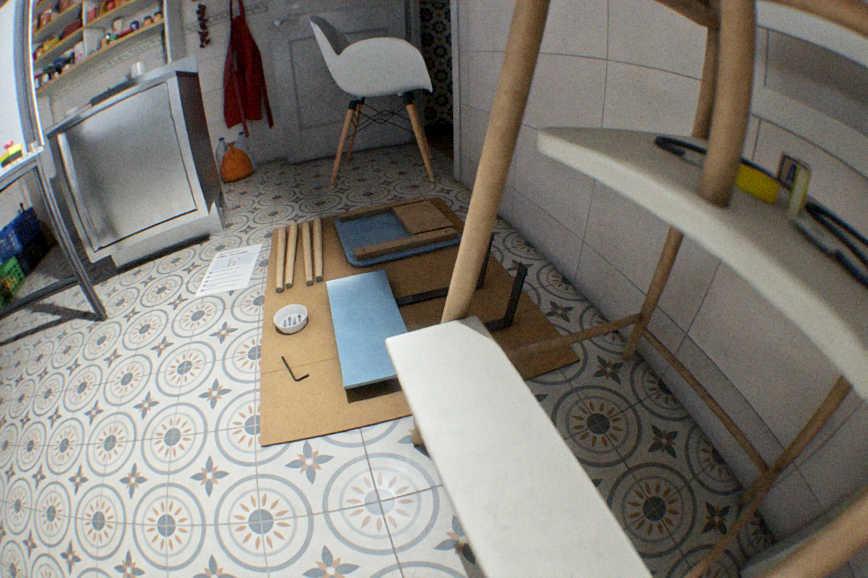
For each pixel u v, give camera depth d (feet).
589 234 2.892
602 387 2.329
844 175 0.656
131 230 3.372
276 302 3.218
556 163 3.070
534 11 0.651
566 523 0.706
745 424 1.493
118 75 4.635
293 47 5.541
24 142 1.571
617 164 0.606
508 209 4.250
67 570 0.829
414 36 6.252
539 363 2.532
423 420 0.992
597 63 2.097
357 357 2.566
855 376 0.187
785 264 0.318
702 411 1.887
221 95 6.142
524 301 3.104
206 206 3.782
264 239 4.317
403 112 7.199
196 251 4.229
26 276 4.383
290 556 1.460
